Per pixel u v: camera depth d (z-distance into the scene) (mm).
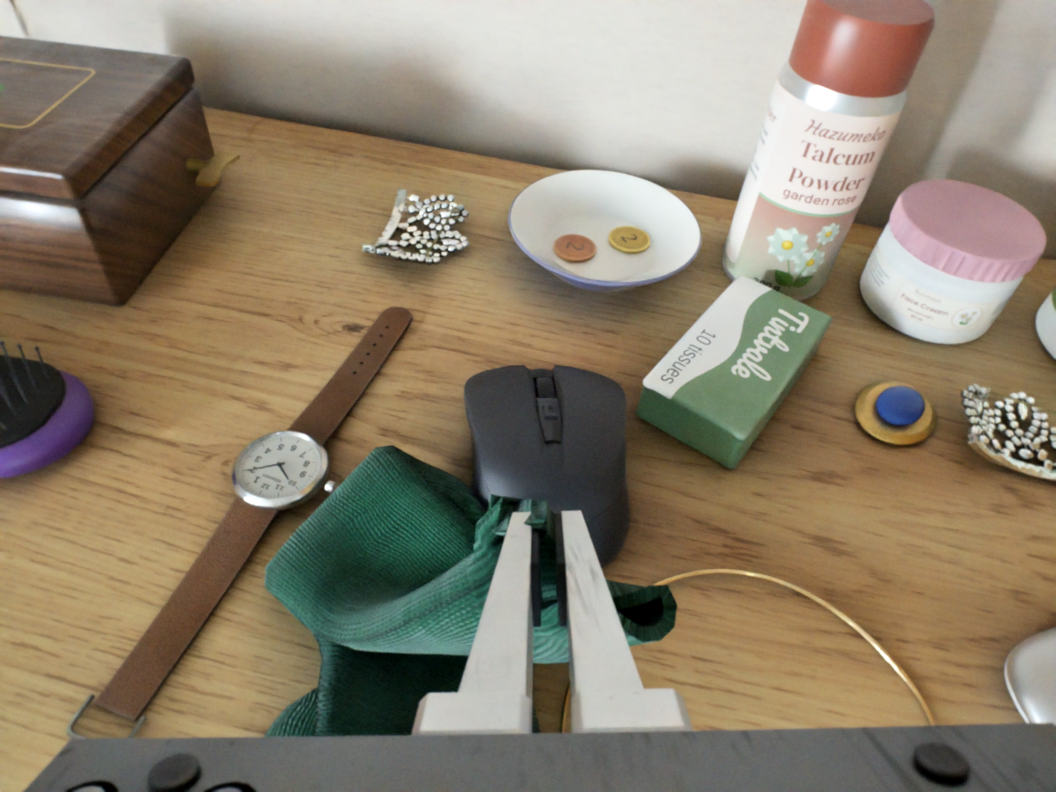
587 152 513
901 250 390
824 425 359
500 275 422
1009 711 269
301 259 421
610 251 429
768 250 399
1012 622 293
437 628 221
